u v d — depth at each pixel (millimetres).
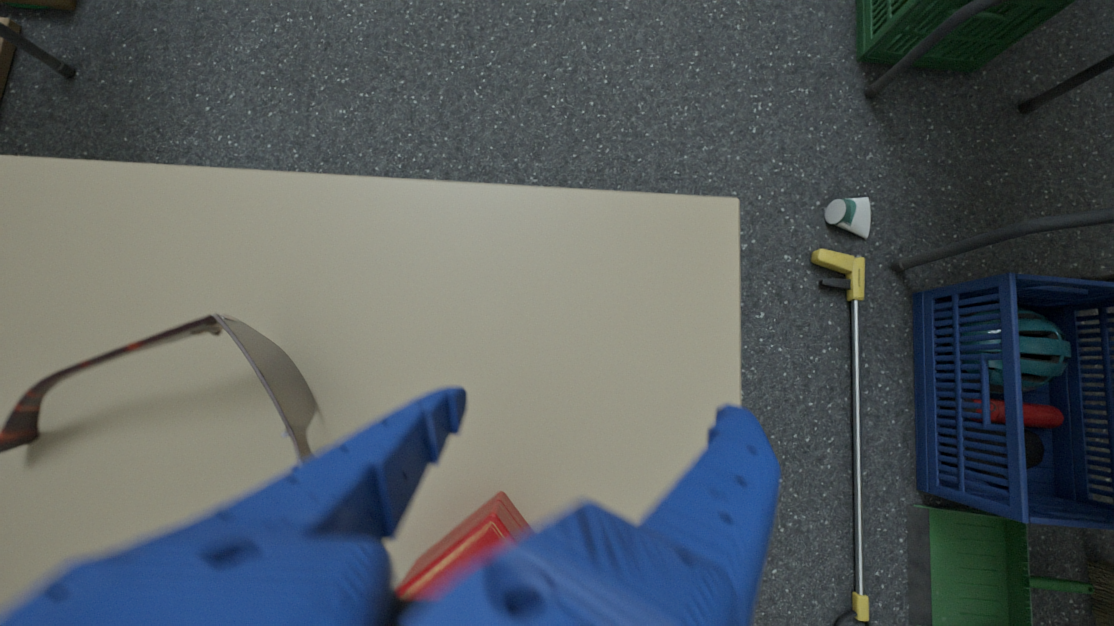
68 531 223
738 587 50
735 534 58
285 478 71
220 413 233
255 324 240
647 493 234
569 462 235
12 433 214
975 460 956
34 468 227
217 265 243
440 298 244
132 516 225
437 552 201
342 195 251
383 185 252
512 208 252
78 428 230
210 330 203
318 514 62
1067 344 899
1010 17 945
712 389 242
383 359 239
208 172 250
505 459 234
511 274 247
